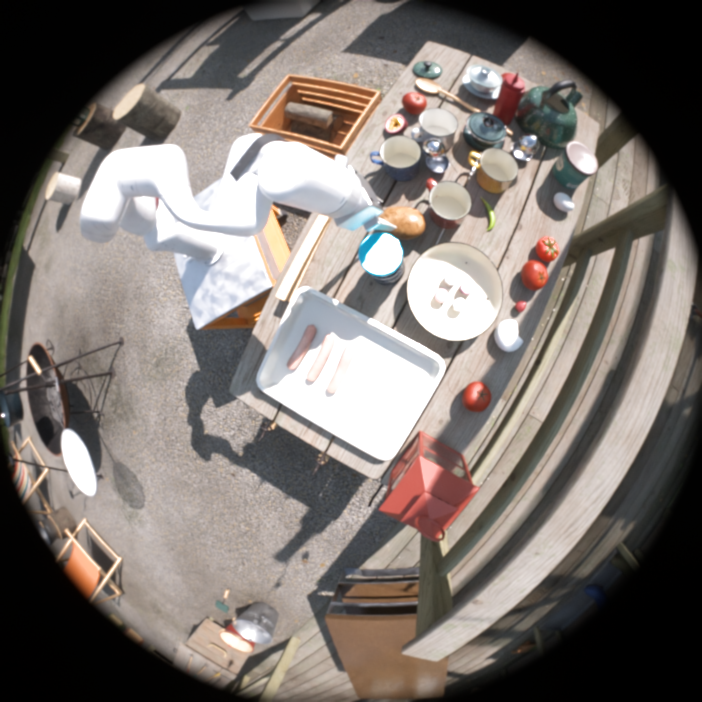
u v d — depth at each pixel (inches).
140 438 70.95
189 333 64.96
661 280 15.30
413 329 27.76
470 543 30.84
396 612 54.72
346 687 68.79
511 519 55.09
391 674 44.89
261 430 63.29
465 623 19.93
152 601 82.21
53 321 78.10
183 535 71.51
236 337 62.75
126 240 67.68
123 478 74.61
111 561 84.91
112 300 69.77
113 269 69.18
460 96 24.68
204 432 66.18
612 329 48.59
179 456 68.45
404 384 28.15
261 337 30.39
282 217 57.64
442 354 27.46
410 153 26.03
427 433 28.19
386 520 59.97
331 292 28.83
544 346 40.28
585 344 28.68
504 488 31.26
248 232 14.95
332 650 66.87
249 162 12.89
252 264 38.38
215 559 70.09
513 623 55.96
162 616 82.78
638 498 48.07
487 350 26.69
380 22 50.42
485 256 24.18
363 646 45.02
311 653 68.63
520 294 25.73
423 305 26.90
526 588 18.72
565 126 19.69
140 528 75.80
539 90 19.15
